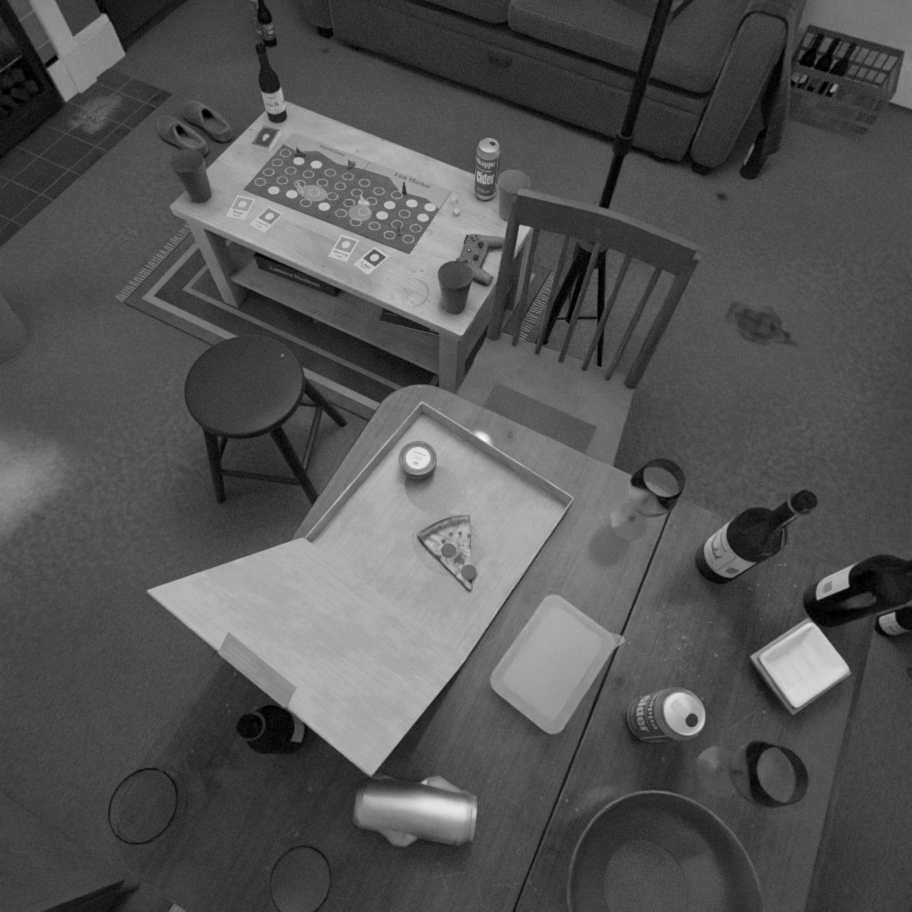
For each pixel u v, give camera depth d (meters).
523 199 1.271
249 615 0.786
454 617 1.033
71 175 2.449
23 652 1.690
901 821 1.580
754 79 2.155
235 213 1.809
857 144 2.674
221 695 0.974
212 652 1.705
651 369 2.146
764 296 2.300
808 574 1.084
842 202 2.521
